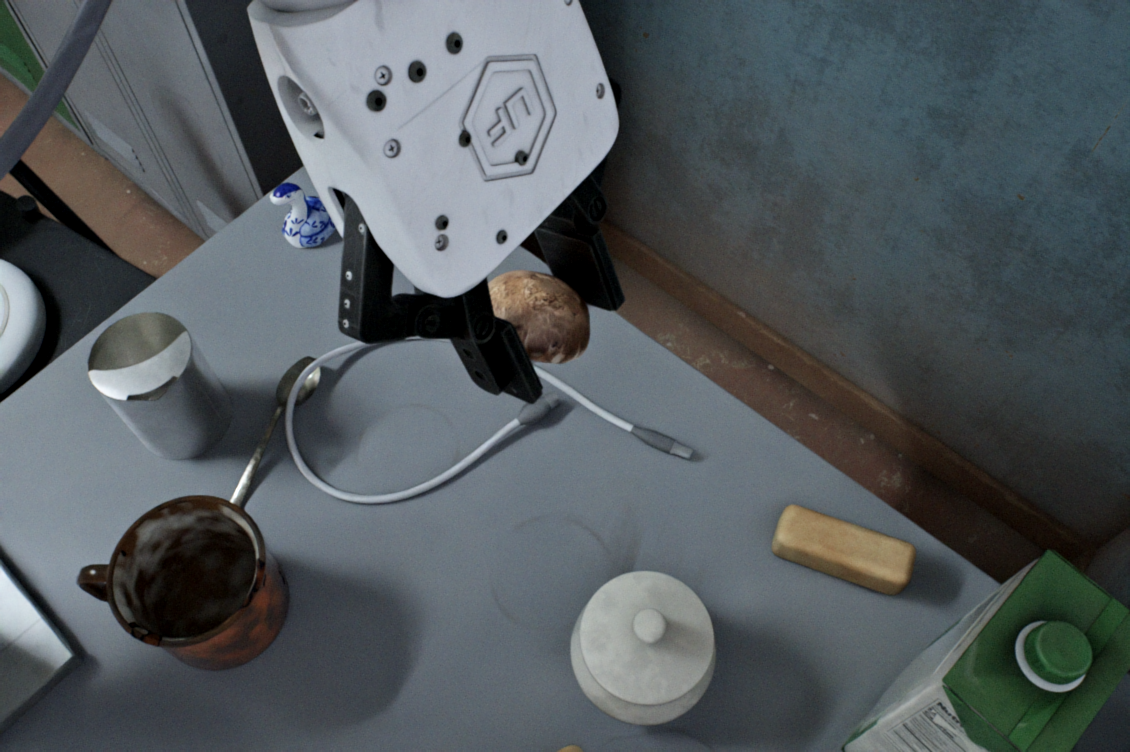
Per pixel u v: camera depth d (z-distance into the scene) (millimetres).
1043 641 434
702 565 665
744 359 1616
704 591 656
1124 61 879
